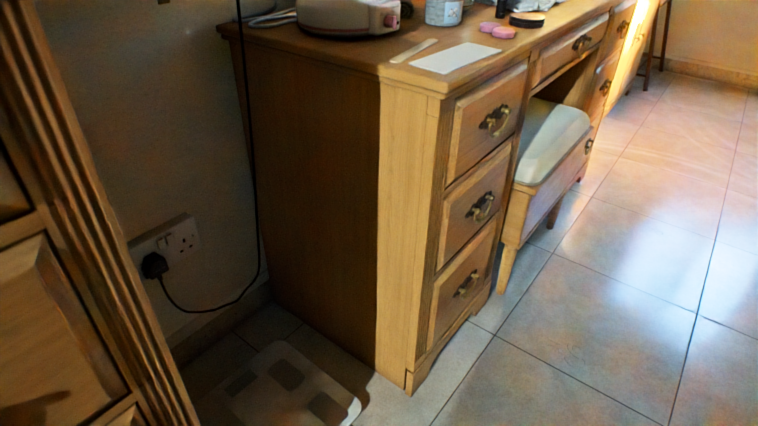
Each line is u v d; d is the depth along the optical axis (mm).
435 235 810
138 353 418
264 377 1066
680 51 2970
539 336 1203
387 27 754
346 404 1012
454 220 841
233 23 862
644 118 2391
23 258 303
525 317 1257
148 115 823
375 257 897
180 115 874
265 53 824
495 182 953
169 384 462
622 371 1114
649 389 1072
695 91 2745
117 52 739
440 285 915
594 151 2072
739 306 1291
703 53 2895
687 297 1321
